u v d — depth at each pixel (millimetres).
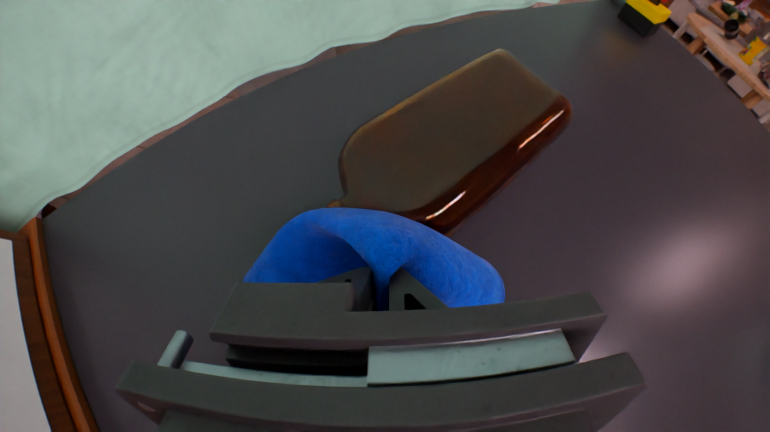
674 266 197
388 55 274
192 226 191
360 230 115
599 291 187
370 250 108
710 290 189
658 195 227
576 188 222
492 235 201
